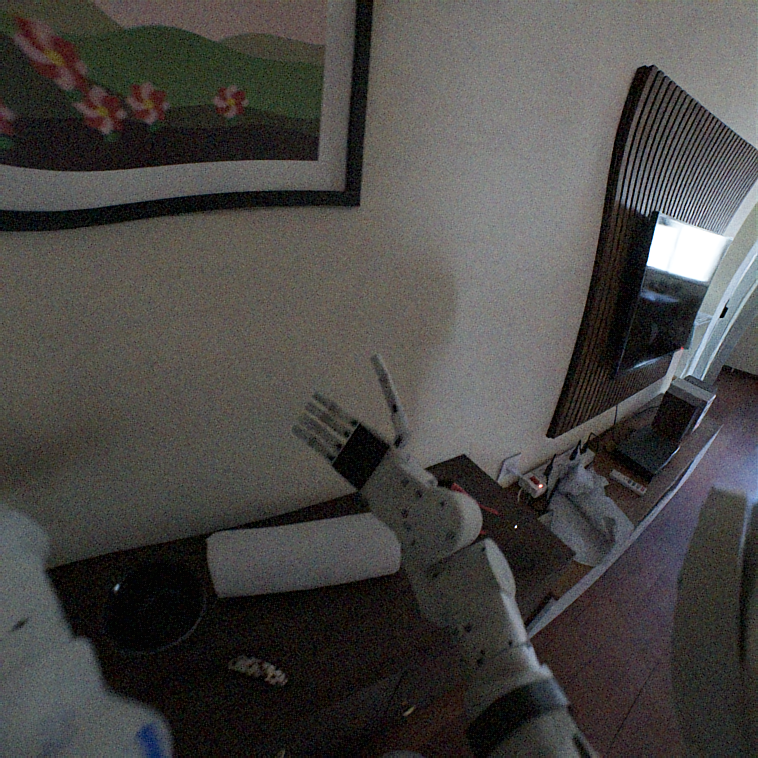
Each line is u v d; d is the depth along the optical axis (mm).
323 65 383
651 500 1080
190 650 436
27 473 430
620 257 912
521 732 224
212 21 310
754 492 1832
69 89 285
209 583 554
